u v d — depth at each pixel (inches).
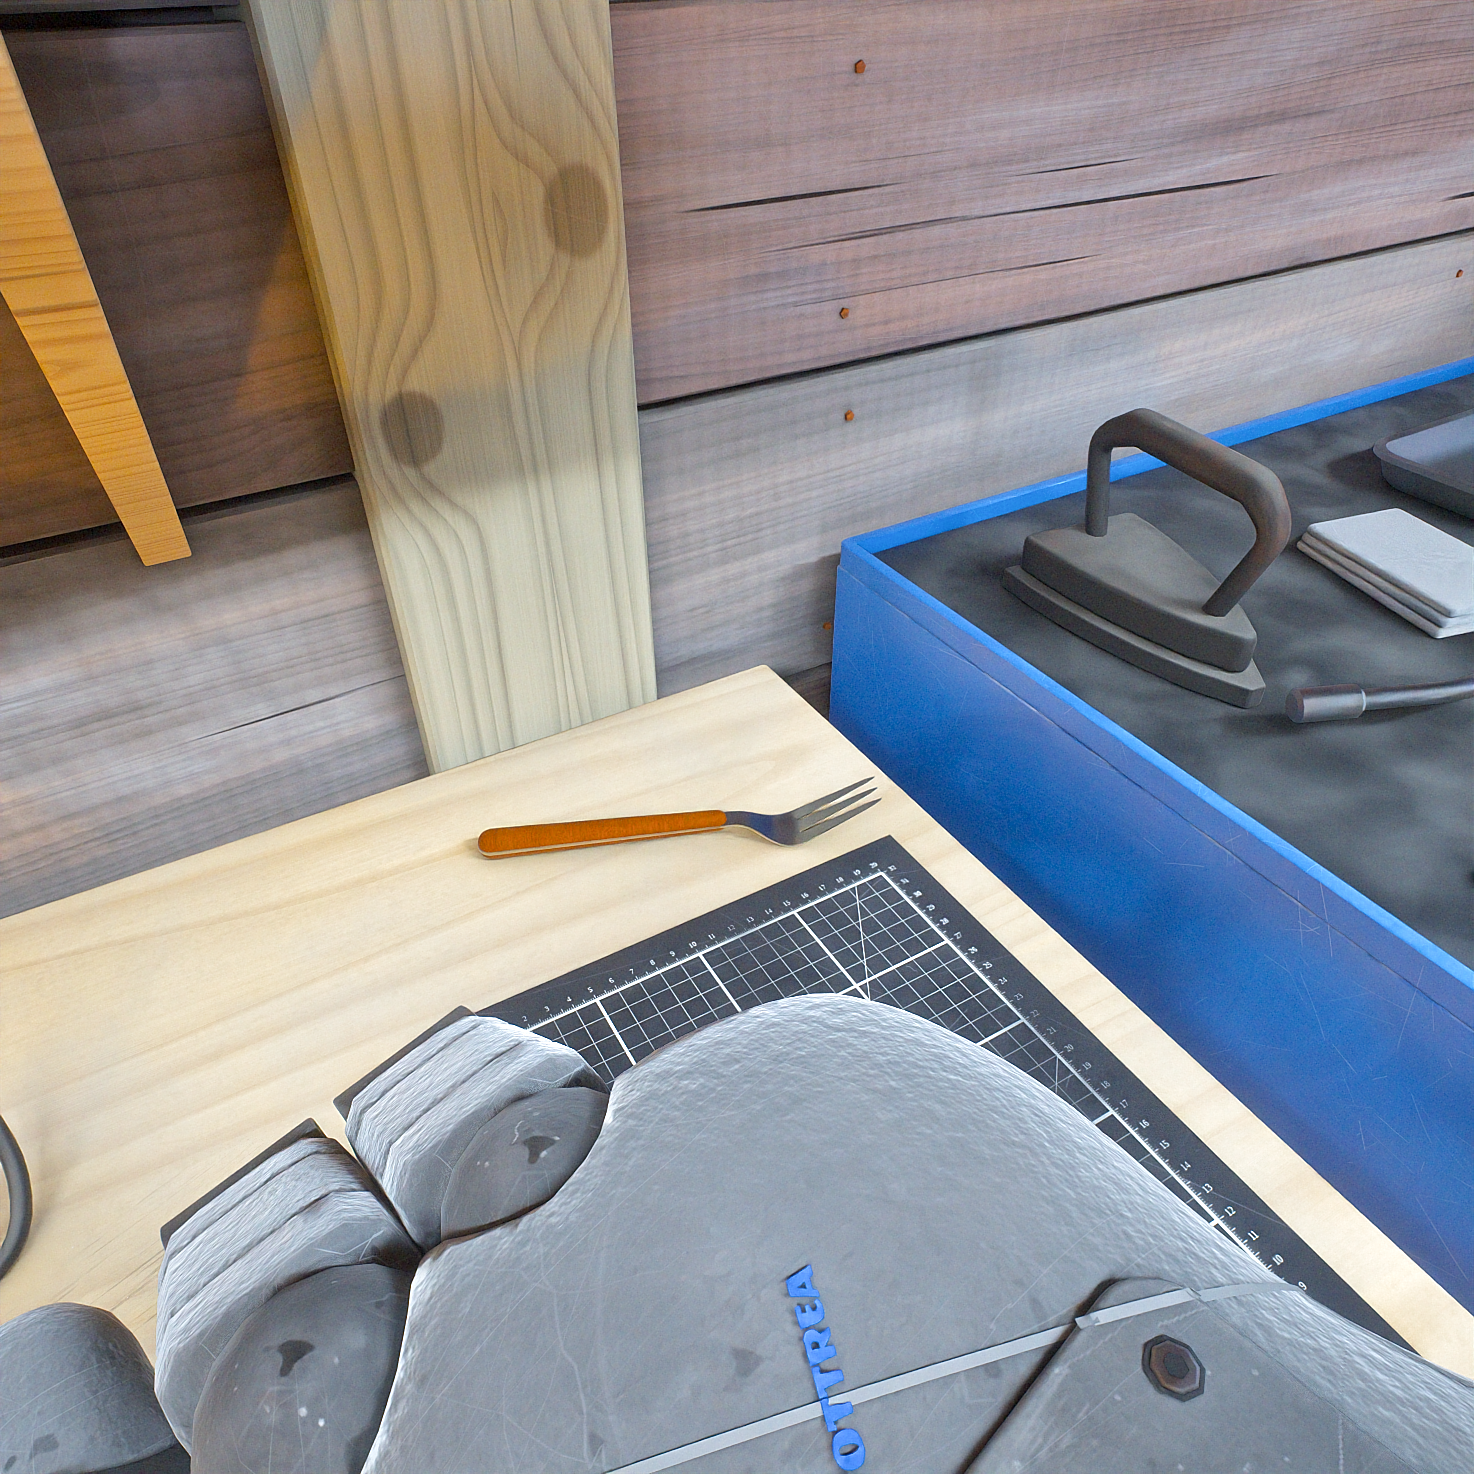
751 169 20.53
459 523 20.50
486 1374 2.51
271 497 19.54
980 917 19.33
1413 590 22.39
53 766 19.96
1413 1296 13.98
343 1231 3.11
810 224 21.77
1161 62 23.92
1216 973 18.73
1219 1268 2.62
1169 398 30.32
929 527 26.00
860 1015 3.27
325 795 23.32
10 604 18.11
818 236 22.01
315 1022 17.67
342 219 16.75
